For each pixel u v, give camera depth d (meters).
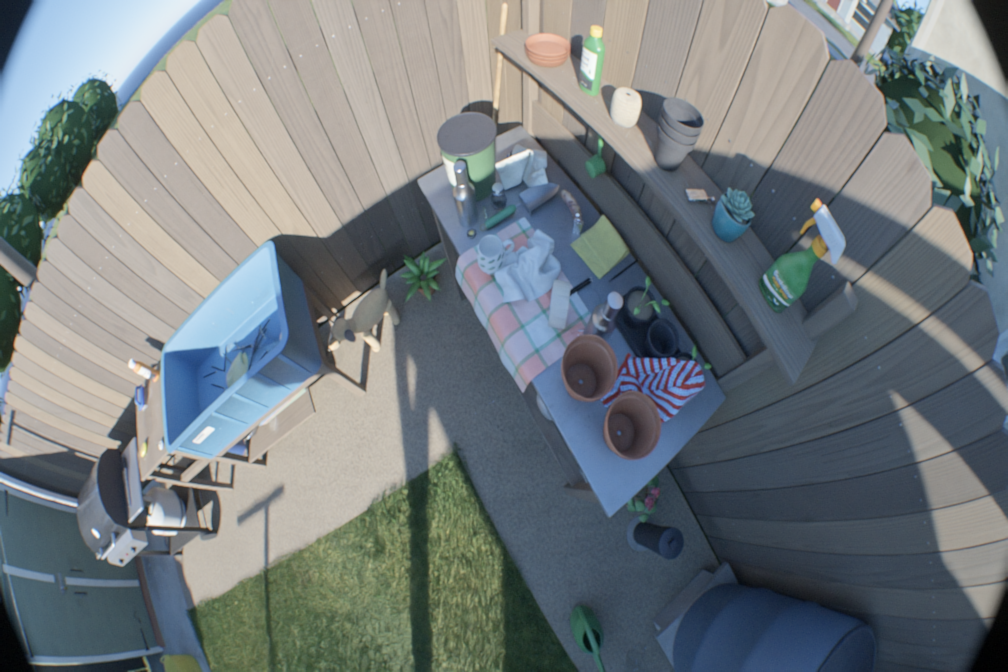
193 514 1.451
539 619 1.401
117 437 1.142
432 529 1.588
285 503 1.637
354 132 1.239
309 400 1.667
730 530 1.190
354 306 2.053
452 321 1.976
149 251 0.846
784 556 0.835
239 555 1.505
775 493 0.830
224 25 0.566
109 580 0.895
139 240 0.777
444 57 1.206
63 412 0.650
